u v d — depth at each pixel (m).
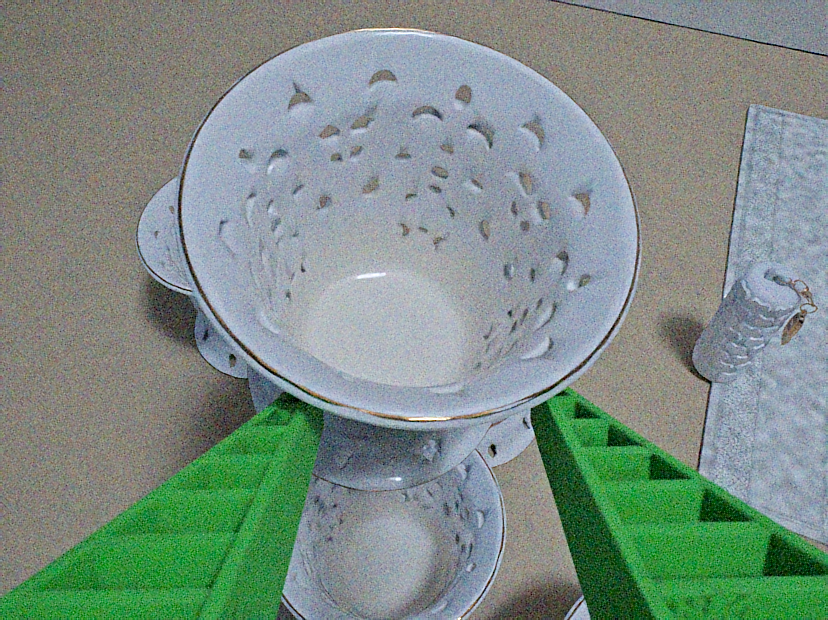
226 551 0.097
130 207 0.552
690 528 0.096
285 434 0.131
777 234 0.530
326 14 0.705
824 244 0.524
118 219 0.545
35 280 0.510
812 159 0.578
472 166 0.198
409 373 0.224
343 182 0.205
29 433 0.440
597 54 0.667
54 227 0.540
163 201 0.414
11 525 0.406
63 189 0.563
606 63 0.659
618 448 0.121
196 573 0.098
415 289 0.238
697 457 0.431
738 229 0.533
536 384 0.141
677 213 0.548
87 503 0.414
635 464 0.120
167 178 0.571
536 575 0.390
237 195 0.164
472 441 0.241
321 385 0.135
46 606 0.084
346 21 0.698
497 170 0.194
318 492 0.332
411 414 0.134
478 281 0.223
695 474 0.111
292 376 0.134
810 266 0.512
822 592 0.083
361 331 0.228
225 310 0.139
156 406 0.451
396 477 0.232
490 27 0.692
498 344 0.203
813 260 0.516
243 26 0.693
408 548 0.372
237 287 0.150
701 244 0.530
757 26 0.667
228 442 0.128
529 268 0.193
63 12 0.707
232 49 0.671
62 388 0.458
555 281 0.175
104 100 0.628
